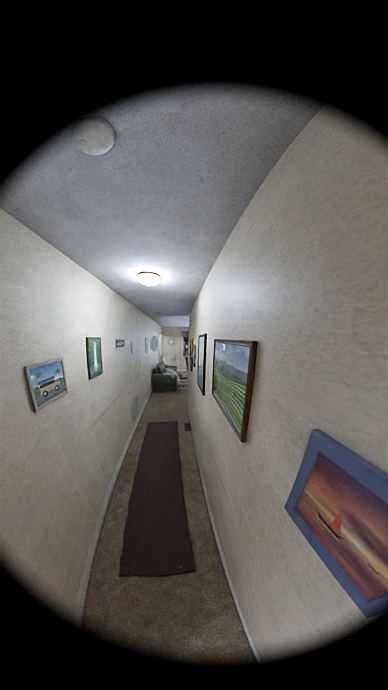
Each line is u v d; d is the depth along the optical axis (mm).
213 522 1172
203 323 1574
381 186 75
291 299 329
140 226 608
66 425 869
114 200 390
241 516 585
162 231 679
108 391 1706
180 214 554
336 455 197
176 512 1308
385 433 140
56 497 581
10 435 379
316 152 132
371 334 164
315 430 255
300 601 157
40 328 616
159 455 2172
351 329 195
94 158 169
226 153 242
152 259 1003
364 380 178
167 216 560
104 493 1227
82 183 246
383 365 150
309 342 287
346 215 151
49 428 684
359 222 136
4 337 366
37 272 493
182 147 214
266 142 186
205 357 1417
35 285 507
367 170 77
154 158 240
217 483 1029
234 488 688
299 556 228
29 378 538
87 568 508
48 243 496
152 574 662
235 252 660
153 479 1707
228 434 792
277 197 304
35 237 384
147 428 2854
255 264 483
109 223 529
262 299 457
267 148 206
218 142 201
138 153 207
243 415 572
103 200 370
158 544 938
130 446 2270
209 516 1305
